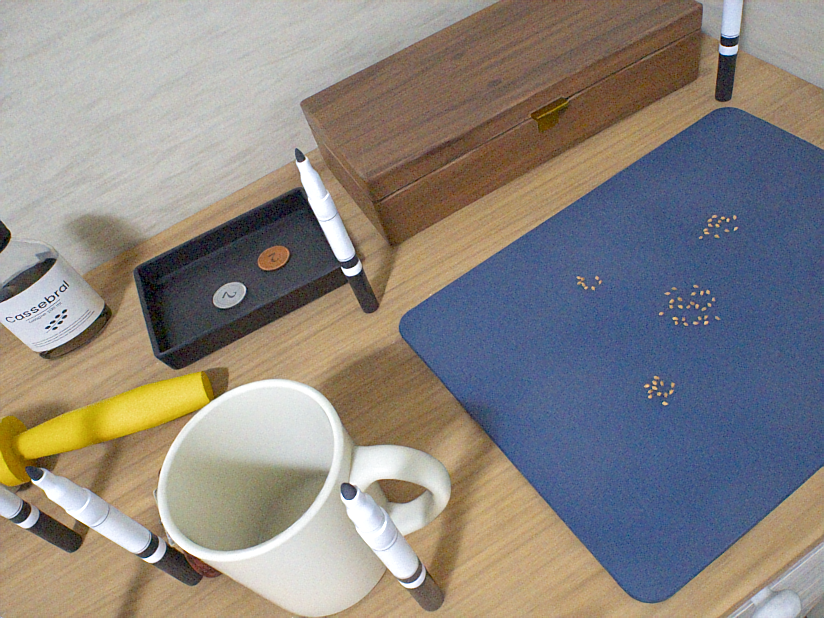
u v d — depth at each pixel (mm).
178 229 536
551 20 483
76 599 353
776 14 472
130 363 454
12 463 384
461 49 487
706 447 320
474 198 470
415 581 273
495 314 400
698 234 401
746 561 289
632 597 289
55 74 433
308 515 247
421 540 329
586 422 342
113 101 463
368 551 297
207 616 331
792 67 486
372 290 422
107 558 364
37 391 459
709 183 425
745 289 370
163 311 472
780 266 373
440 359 388
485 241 447
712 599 283
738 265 381
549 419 348
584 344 372
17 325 440
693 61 484
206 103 497
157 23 446
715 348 351
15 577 370
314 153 558
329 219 364
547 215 448
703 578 289
